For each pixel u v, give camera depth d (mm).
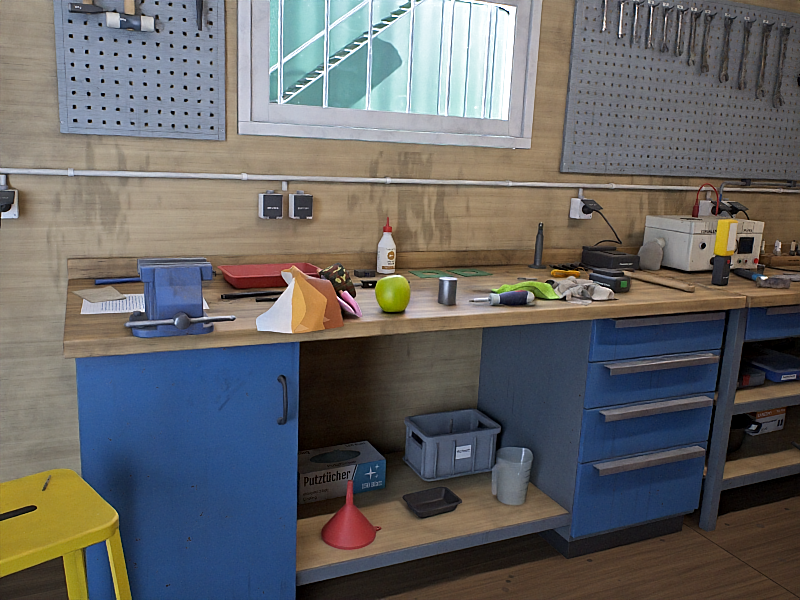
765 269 2851
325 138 2330
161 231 2136
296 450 1746
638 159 2830
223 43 2084
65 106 1946
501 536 2112
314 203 2320
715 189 2890
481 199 2582
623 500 2272
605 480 2219
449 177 2509
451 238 2563
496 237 2644
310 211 2254
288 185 2271
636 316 2119
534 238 2717
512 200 2640
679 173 2936
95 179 2031
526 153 2623
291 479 1757
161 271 1391
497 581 2142
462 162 2518
